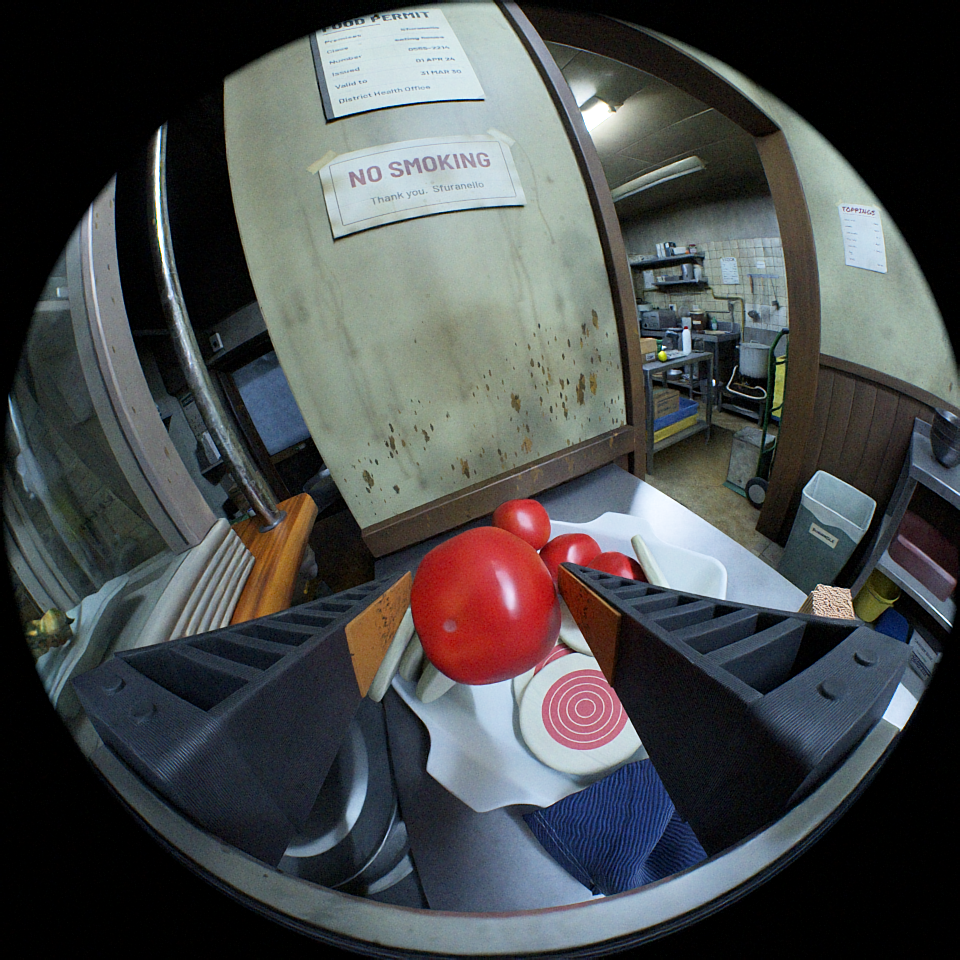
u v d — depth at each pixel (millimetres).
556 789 125
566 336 375
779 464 1020
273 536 194
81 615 68
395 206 237
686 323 2557
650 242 2687
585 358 398
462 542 105
